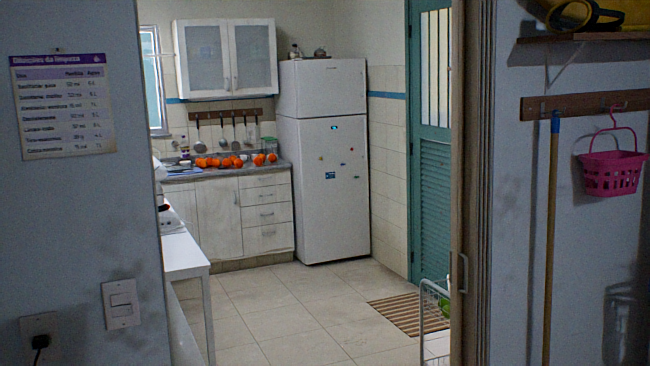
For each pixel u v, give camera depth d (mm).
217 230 4767
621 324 2056
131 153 1350
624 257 2001
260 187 4835
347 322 3890
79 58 1269
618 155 1876
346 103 4776
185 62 4641
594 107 1813
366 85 4871
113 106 1317
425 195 4196
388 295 4307
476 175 1703
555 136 1696
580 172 1860
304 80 4610
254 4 5061
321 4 5279
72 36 1262
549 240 1763
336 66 4687
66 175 1307
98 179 1333
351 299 4262
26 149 1262
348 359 3409
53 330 1346
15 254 1298
